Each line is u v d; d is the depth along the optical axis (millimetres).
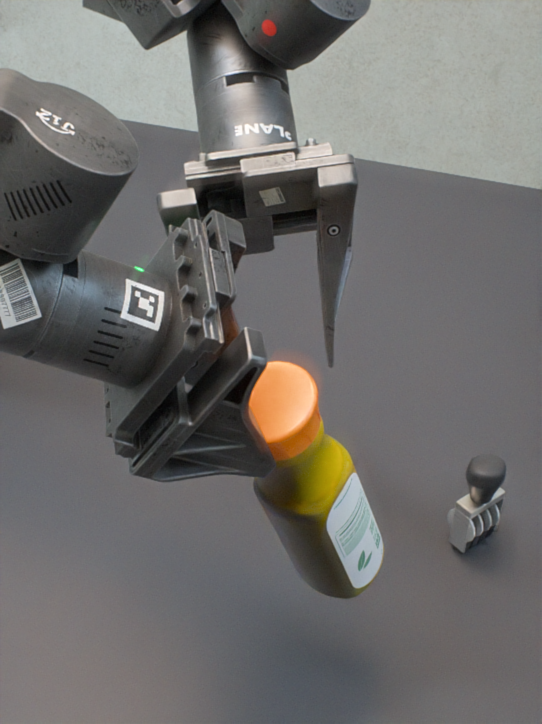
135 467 565
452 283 1174
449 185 1329
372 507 924
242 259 1195
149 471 566
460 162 2003
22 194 461
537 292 1166
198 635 819
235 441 589
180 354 522
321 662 805
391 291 1159
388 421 1005
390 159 2041
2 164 461
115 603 839
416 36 1891
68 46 2099
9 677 786
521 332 1113
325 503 652
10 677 786
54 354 523
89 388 1027
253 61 659
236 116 647
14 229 470
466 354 1083
